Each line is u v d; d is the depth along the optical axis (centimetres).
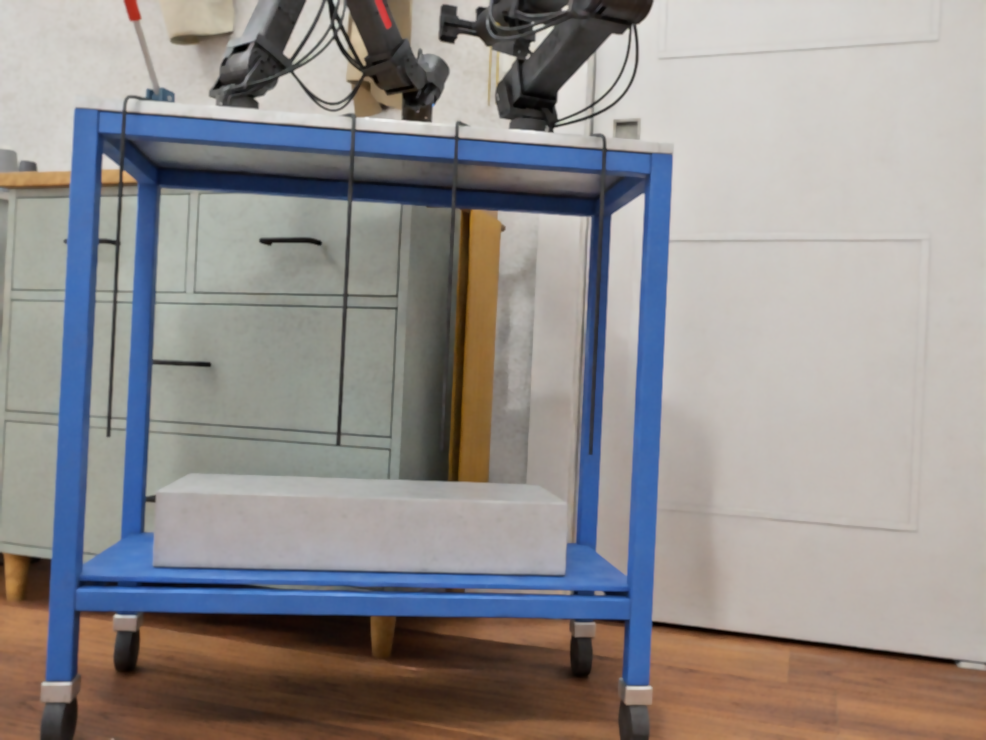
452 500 128.8
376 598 121.3
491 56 200.1
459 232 182.2
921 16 178.8
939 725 142.1
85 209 116.8
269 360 168.9
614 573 134.6
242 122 119.9
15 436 187.1
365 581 122.4
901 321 178.8
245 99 133.8
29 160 215.9
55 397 184.1
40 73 243.5
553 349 196.1
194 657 158.3
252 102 134.7
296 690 144.3
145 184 149.0
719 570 188.6
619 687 127.9
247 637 171.5
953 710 149.3
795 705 148.1
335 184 152.7
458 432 172.9
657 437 125.6
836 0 183.7
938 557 175.9
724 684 157.1
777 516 185.1
